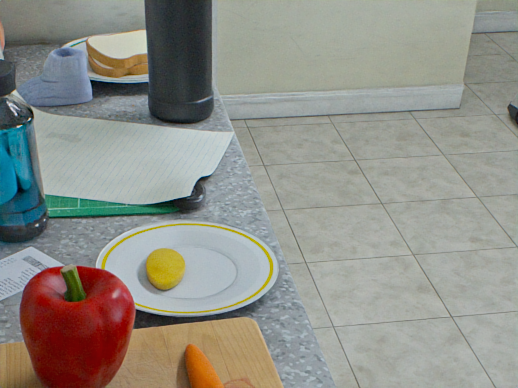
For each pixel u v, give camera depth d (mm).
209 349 717
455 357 2257
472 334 2337
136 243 857
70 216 917
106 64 1205
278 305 800
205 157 1036
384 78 3423
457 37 3372
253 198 961
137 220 917
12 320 773
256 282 806
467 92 3677
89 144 1056
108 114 1130
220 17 3178
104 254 836
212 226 882
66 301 629
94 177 984
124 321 626
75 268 623
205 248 862
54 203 936
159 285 799
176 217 924
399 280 2538
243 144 3238
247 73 3320
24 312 616
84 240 883
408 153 3206
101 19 1321
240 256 848
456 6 3298
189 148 1055
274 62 3311
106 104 1155
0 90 782
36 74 1231
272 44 3268
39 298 612
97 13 1315
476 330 2352
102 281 636
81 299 630
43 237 886
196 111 1103
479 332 2345
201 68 1076
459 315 2405
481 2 4195
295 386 710
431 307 2433
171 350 714
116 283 632
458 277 2556
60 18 1311
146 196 949
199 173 998
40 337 613
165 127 1100
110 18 1323
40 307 609
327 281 2526
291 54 3303
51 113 1128
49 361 626
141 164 1012
